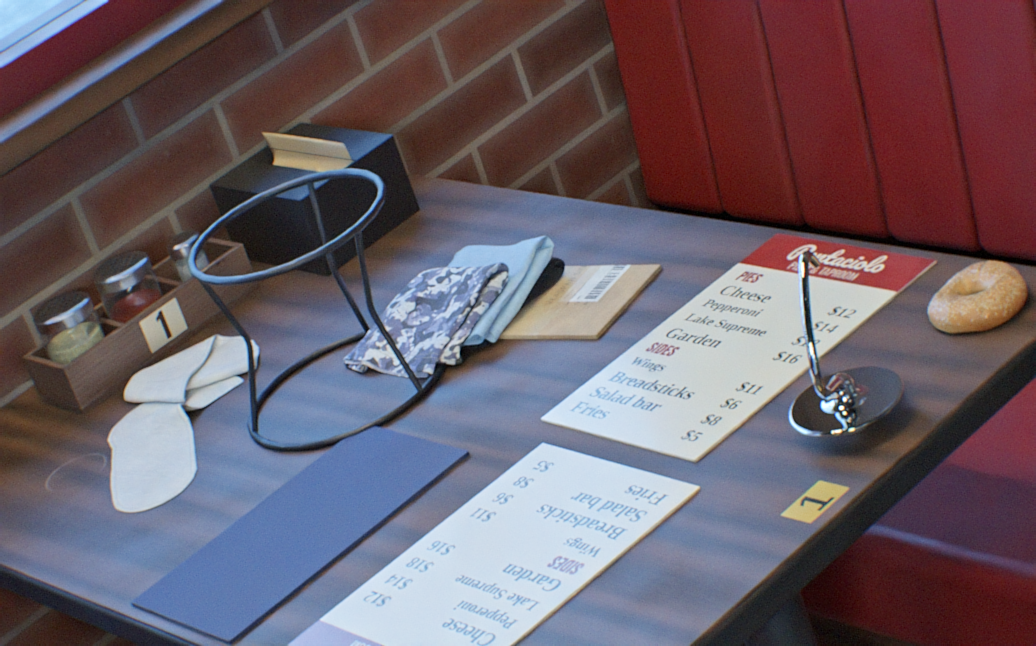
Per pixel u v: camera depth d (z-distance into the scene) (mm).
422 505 2511
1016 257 3138
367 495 2555
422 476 2550
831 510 2260
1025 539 2676
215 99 3184
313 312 2967
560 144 3525
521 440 2552
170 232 3165
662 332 2633
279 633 2402
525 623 2270
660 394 2528
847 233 3503
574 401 2575
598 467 2451
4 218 3027
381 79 3332
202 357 2938
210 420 2824
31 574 2666
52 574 2650
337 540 2501
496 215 3019
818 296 2585
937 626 2754
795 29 3263
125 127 3112
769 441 2391
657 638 2187
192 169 3175
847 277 2598
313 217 3014
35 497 2812
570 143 3535
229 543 2569
